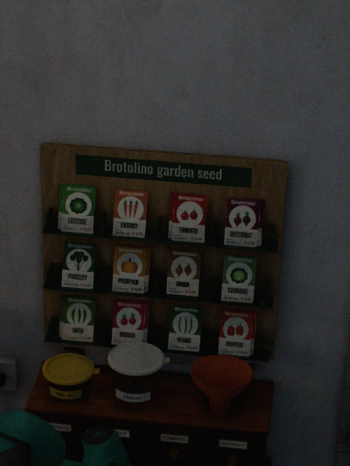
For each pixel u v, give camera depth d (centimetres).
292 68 290.0
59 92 299.6
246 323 317.3
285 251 311.3
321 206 304.7
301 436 335.5
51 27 292.5
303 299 316.8
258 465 314.8
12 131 305.6
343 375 325.4
